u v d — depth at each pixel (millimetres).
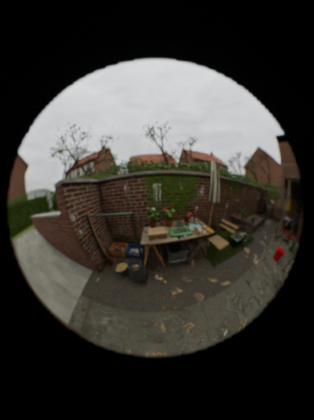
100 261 1063
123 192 1401
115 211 1498
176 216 1615
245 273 498
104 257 1227
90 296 446
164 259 1408
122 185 1359
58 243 747
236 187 1490
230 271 725
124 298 605
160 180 1372
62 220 609
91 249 930
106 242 1439
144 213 1550
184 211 1583
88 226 982
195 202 1546
